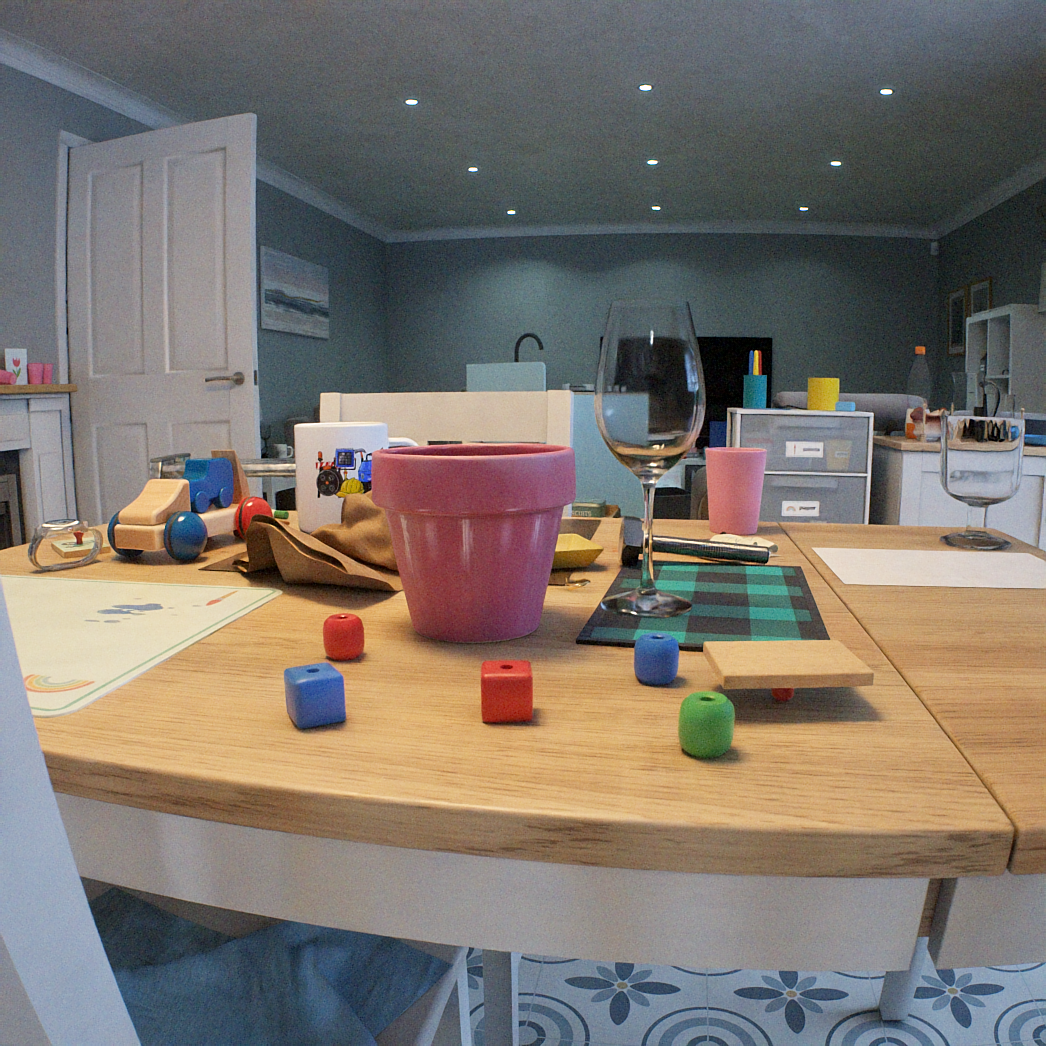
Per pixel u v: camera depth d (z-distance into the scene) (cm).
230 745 37.4
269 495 432.7
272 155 456.5
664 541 76.4
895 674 46.4
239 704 42.6
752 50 306.6
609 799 32.5
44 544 90.6
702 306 667.9
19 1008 18.3
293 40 297.1
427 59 324.8
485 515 50.5
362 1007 57.1
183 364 312.0
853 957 35.8
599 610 60.9
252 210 296.1
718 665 41.5
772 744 37.4
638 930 37.5
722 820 30.5
